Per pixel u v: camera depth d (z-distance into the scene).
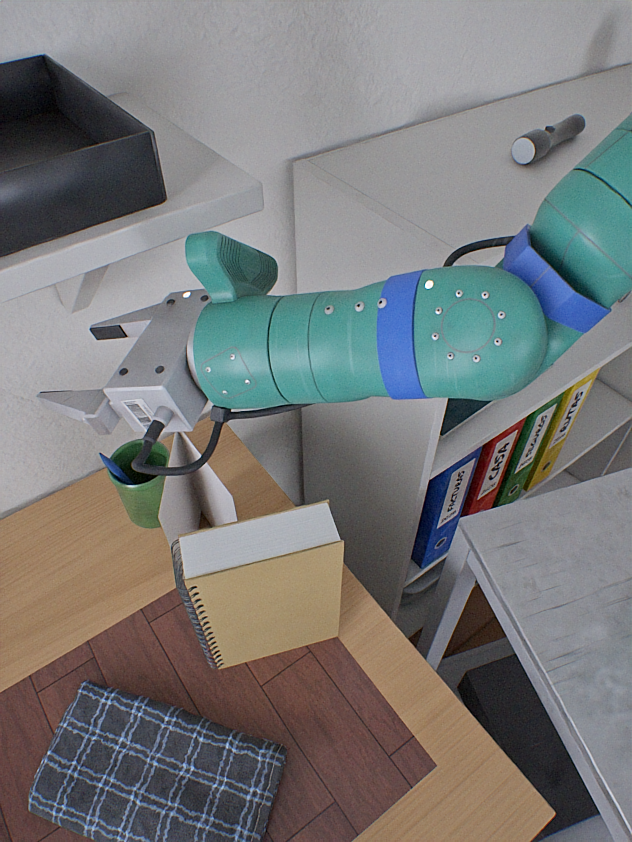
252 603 0.559
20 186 0.341
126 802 0.537
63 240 0.373
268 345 0.345
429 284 0.296
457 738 0.606
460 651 1.401
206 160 0.453
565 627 0.688
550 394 0.925
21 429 0.739
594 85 0.932
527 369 0.287
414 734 0.609
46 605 0.707
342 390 0.341
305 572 0.543
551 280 0.297
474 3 0.752
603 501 0.810
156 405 0.370
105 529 0.781
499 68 0.852
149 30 0.546
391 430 0.822
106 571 0.739
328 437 1.016
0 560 0.749
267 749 0.570
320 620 0.634
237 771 0.558
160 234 0.401
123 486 0.707
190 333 0.379
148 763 0.562
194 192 0.416
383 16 0.686
